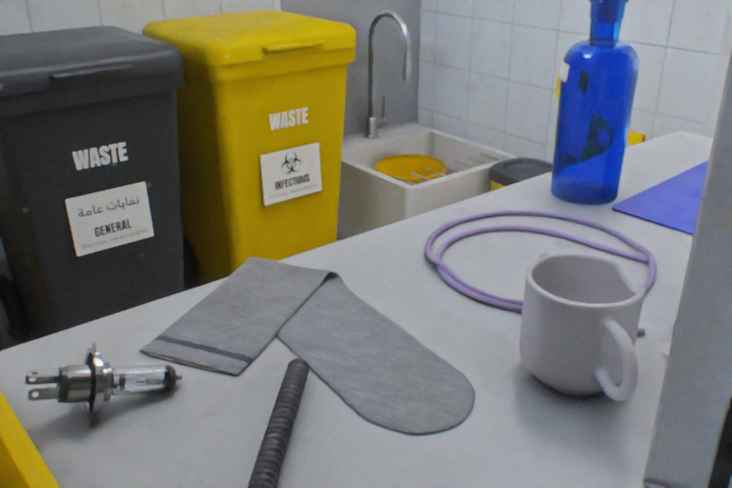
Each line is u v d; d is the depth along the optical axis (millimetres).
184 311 559
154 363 495
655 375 480
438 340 520
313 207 2245
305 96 2057
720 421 361
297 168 2127
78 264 1830
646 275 609
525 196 775
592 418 440
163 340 517
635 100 2260
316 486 390
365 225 2626
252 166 2040
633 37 2208
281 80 1985
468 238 678
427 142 2986
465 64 2796
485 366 490
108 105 1713
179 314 555
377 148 2827
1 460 369
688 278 337
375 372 481
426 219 720
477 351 507
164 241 1960
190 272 2379
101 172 1770
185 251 2362
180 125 2143
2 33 2013
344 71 2109
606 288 481
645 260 628
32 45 1709
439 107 2978
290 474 398
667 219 710
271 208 2143
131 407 452
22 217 1704
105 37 1808
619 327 413
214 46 1821
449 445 419
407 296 578
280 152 2074
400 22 2569
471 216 714
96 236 1810
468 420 439
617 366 442
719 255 328
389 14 2600
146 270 1962
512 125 2689
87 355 450
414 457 410
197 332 527
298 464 405
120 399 459
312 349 506
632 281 600
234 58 1847
